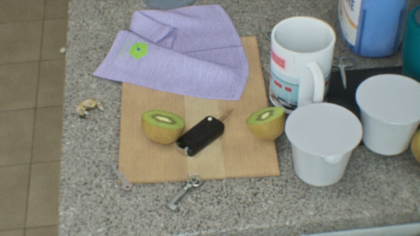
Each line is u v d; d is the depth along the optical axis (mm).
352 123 914
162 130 957
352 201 916
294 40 1031
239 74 1089
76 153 989
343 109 934
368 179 942
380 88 955
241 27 1191
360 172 952
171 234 886
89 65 1128
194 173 952
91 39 1177
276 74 995
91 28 1198
